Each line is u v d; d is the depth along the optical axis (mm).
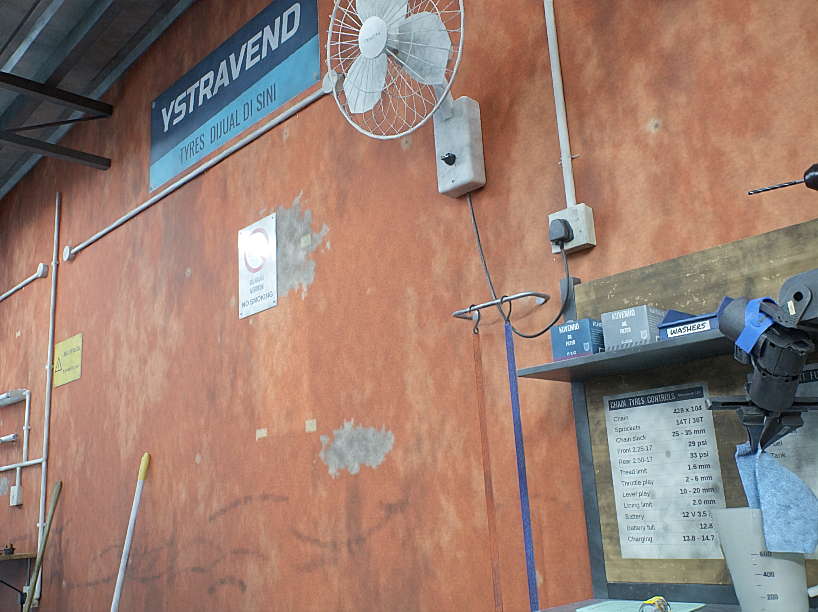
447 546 1809
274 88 2592
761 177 1398
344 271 2209
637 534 1442
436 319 1927
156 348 2956
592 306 1574
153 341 2980
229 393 2554
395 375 2006
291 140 2485
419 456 1909
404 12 1789
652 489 1432
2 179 4400
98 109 3505
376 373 2059
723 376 1366
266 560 2296
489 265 1827
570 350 1445
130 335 3128
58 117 3832
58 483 3407
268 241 2498
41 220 4038
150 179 3175
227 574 2429
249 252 2570
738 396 1123
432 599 1821
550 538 1614
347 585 2034
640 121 1589
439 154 1908
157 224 3083
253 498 2382
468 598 1746
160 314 2968
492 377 1778
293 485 2250
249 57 2734
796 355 1030
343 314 2188
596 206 1638
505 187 1823
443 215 1956
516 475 1696
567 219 1639
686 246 1483
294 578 2192
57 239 3810
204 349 2703
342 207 2253
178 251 2930
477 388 1708
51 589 3358
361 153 2222
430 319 1942
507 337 1671
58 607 3284
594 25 1701
